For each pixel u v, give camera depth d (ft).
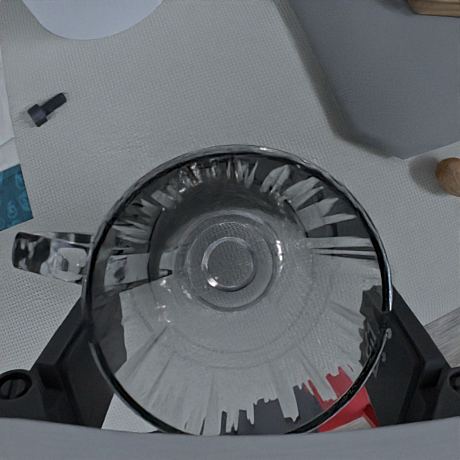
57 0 0.534
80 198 0.694
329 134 0.722
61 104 0.676
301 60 0.720
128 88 0.699
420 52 0.692
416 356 0.259
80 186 0.694
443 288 0.737
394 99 0.686
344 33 0.680
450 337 3.814
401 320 0.298
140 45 0.701
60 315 0.691
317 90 0.721
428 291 0.735
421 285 0.734
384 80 0.685
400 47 0.689
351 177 0.725
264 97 0.715
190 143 0.707
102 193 0.697
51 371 0.253
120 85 0.698
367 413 3.159
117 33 0.698
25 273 0.687
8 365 0.683
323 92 0.722
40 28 0.687
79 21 0.614
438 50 0.695
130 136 0.700
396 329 0.294
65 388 0.264
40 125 0.668
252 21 0.714
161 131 0.703
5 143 0.681
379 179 0.728
